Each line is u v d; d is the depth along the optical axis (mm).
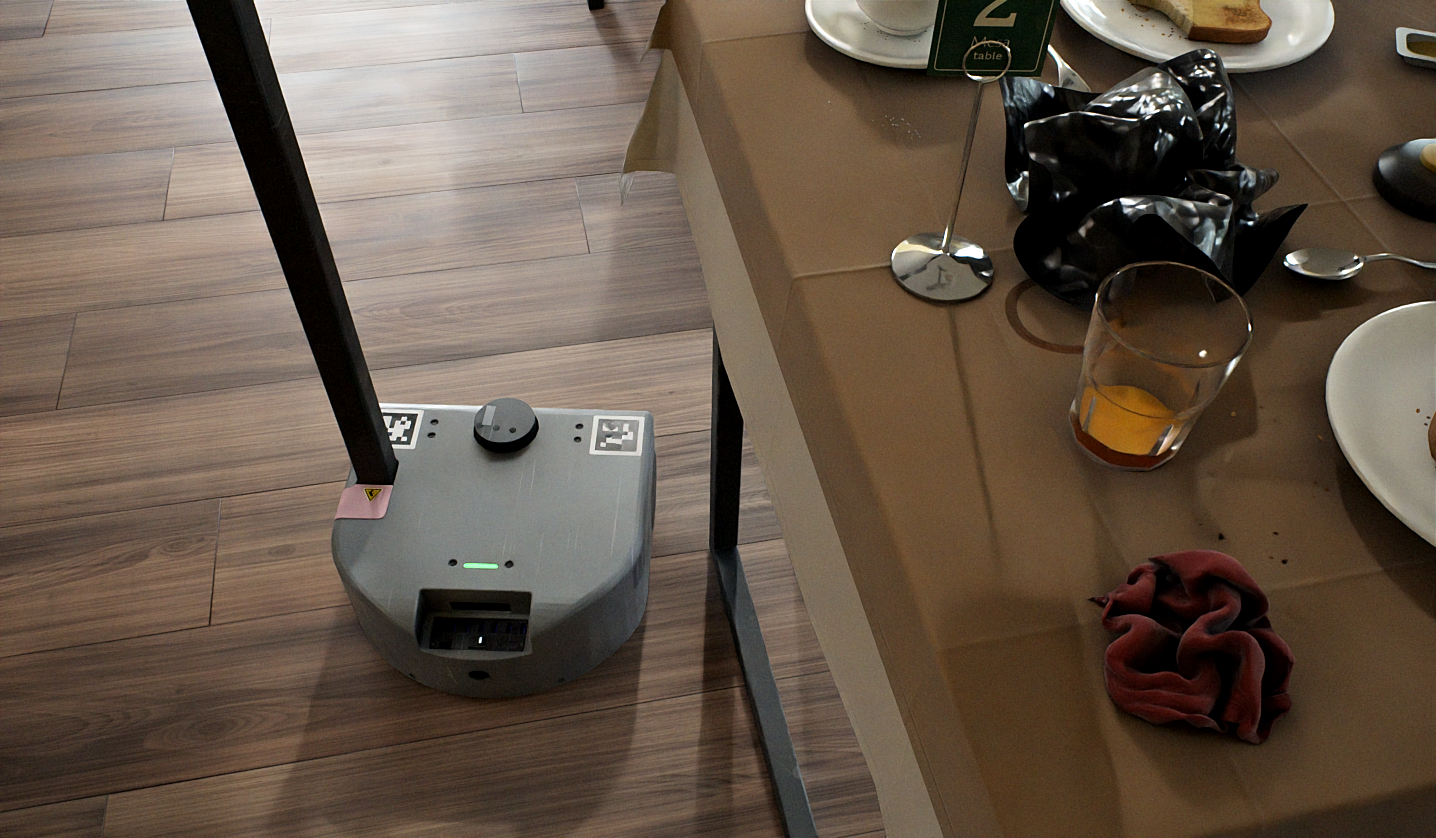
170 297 1741
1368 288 691
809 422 682
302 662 1358
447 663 1253
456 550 1271
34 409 1596
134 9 2245
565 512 1306
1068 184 673
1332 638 537
